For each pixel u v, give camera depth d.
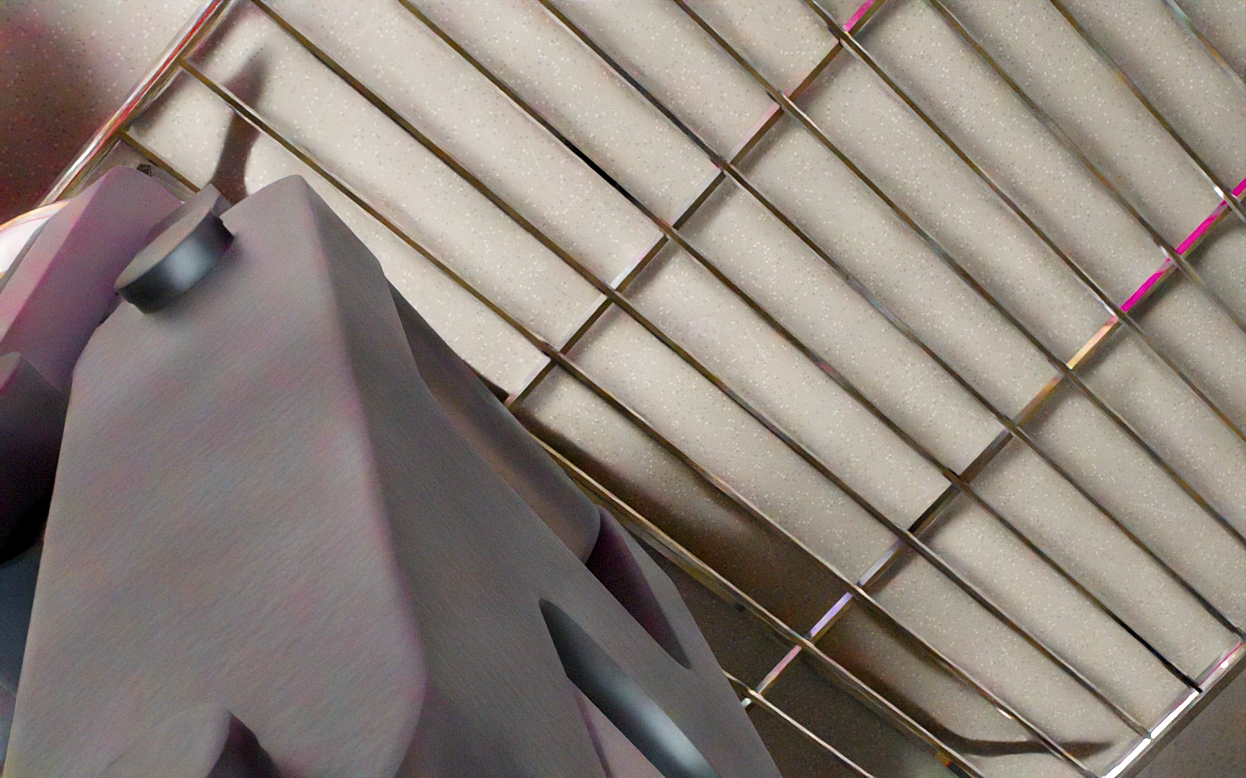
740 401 0.419
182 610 0.052
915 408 0.459
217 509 0.057
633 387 0.435
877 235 0.435
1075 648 0.505
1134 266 0.458
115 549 0.061
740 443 0.450
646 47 0.401
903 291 0.444
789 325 0.439
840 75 0.416
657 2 0.397
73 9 0.366
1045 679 0.507
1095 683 0.513
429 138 0.375
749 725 0.079
